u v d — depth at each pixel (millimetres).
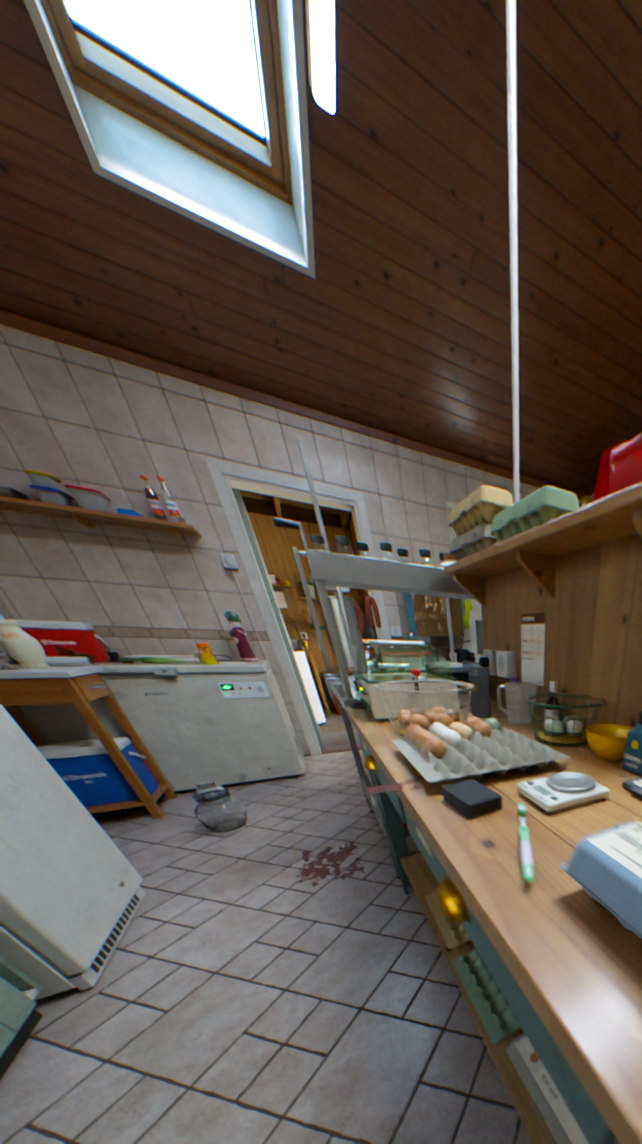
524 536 762
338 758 3347
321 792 2623
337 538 1049
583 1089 261
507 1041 833
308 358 2129
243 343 2012
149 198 1473
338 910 1513
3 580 2091
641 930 254
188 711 2321
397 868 1678
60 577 2192
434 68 1289
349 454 2620
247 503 4110
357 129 1390
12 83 1210
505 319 2073
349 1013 1104
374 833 2109
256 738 2588
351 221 1620
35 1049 981
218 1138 823
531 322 2106
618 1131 198
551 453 3083
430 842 471
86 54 1288
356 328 2017
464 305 1981
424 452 2833
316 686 5297
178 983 1177
